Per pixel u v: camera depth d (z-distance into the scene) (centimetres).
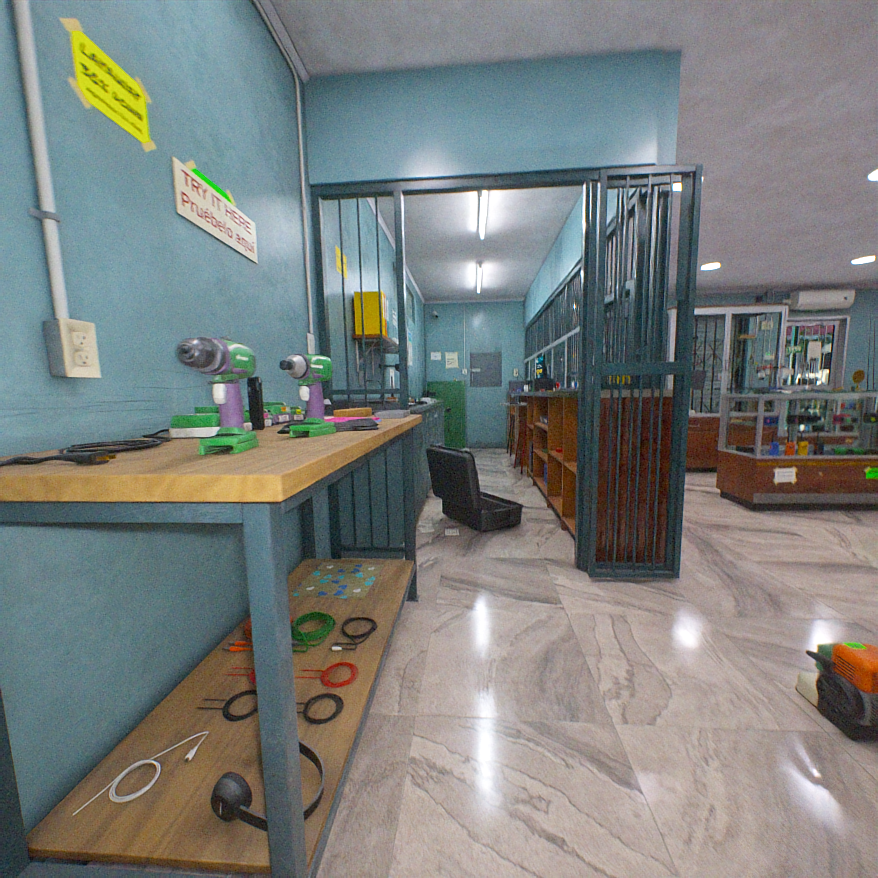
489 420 702.9
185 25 116.5
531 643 156.5
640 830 89.3
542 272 501.9
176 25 112.9
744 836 87.8
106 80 90.8
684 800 95.7
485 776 102.6
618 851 85.4
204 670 114.2
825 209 357.5
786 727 115.7
